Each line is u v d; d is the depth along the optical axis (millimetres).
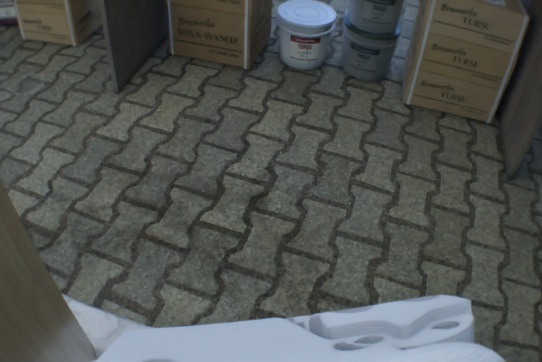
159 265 1348
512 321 1246
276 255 1397
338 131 1791
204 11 1912
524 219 1524
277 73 2040
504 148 1760
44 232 1403
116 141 1707
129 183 1563
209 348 51
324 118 1840
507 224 1507
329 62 2125
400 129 1823
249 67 2047
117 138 1716
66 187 1536
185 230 1442
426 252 1418
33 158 1625
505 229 1490
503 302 1292
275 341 52
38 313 217
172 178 1588
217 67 2055
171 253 1380
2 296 167
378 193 1582
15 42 2224
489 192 1608
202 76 2003
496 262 1395
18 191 1514
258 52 2119
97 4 2226
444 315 56
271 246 1416
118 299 1263
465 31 1632
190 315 1244
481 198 1586
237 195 1548
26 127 1745
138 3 1851
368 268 1376
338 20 2428
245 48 1976
